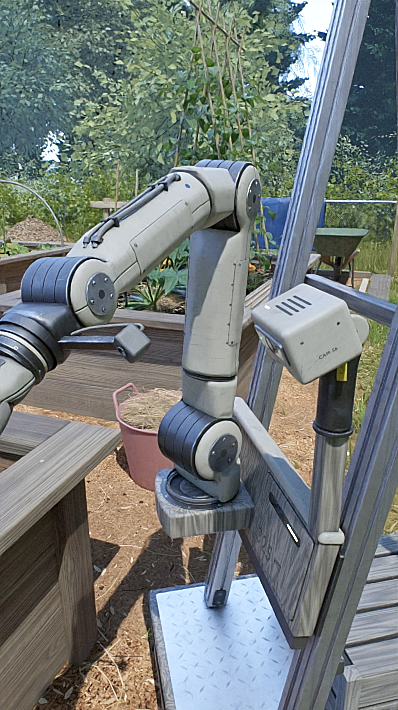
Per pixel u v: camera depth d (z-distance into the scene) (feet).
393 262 21.511
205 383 2.775
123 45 65.231
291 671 2.552
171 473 3.174
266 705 3.218
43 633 3.772
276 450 2.861
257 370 3.436
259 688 3.327
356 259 24.848
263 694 3.288
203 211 2.120
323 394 1.980
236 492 2.968
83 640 4.091
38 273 1.571
